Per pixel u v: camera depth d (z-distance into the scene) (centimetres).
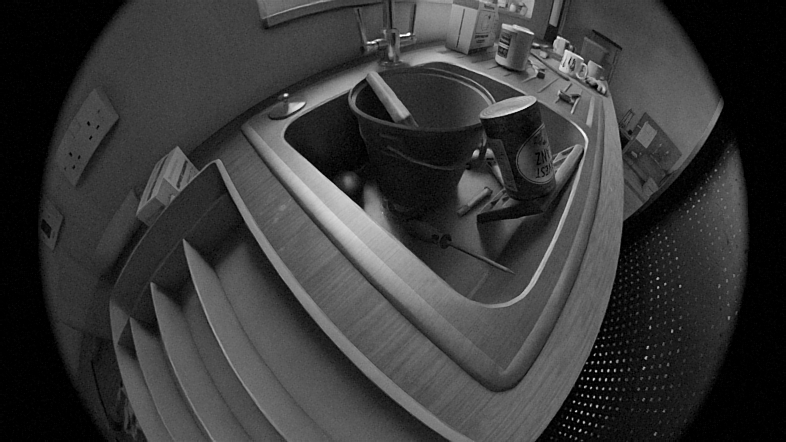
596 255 15.6
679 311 13.1
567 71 45.5
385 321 14.2
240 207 13.8
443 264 33.7
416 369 12.5
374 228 17.4
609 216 17.7
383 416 10.7
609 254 15.5
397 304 14.4
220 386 10.8
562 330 12.8
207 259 15.4
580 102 34.7
